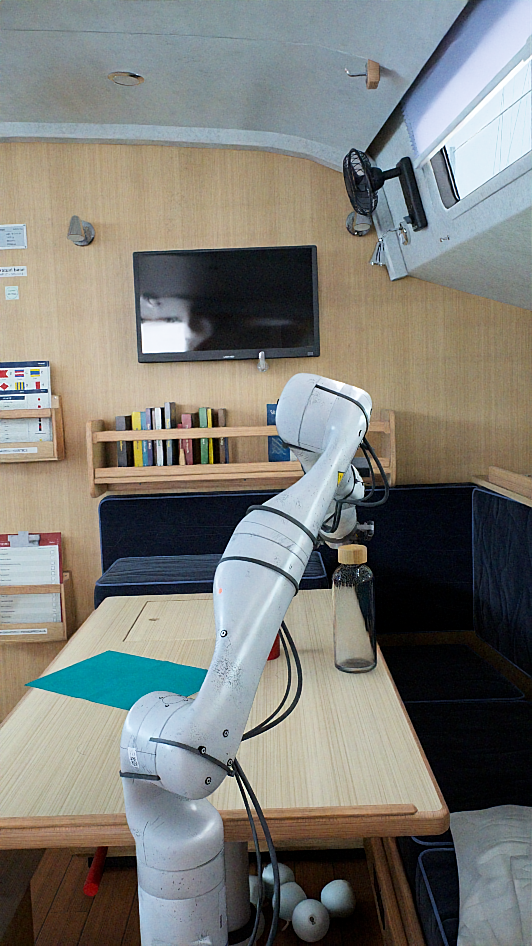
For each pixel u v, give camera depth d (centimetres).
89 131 240.0
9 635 250.4
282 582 87.6
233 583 86.5
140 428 242.6
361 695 130.2
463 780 162.0
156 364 253.3
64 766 108.7
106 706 129.5
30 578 255.2
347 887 189.1
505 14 132.6
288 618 176.4
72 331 252.4
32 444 246.5
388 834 93.2
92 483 237.1
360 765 105.9
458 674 221.4
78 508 257.6
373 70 175.9
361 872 207.5
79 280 250.9
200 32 173.3
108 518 250.2
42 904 199.0
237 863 142.3
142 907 83.0
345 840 209.1
